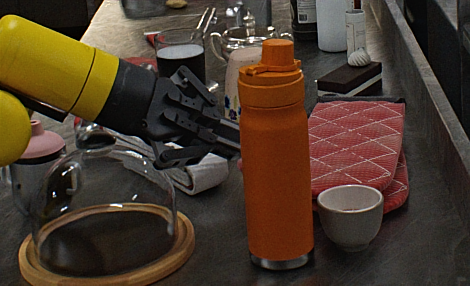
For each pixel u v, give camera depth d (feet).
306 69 5.781
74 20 17.349
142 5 7.492
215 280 3.518
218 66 5.954
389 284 3.411
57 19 17.345
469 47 5.706
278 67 3.445
